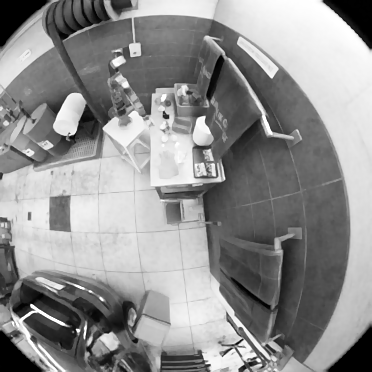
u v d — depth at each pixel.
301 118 0.332
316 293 0.223
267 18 0.177
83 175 1.808
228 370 0.960
